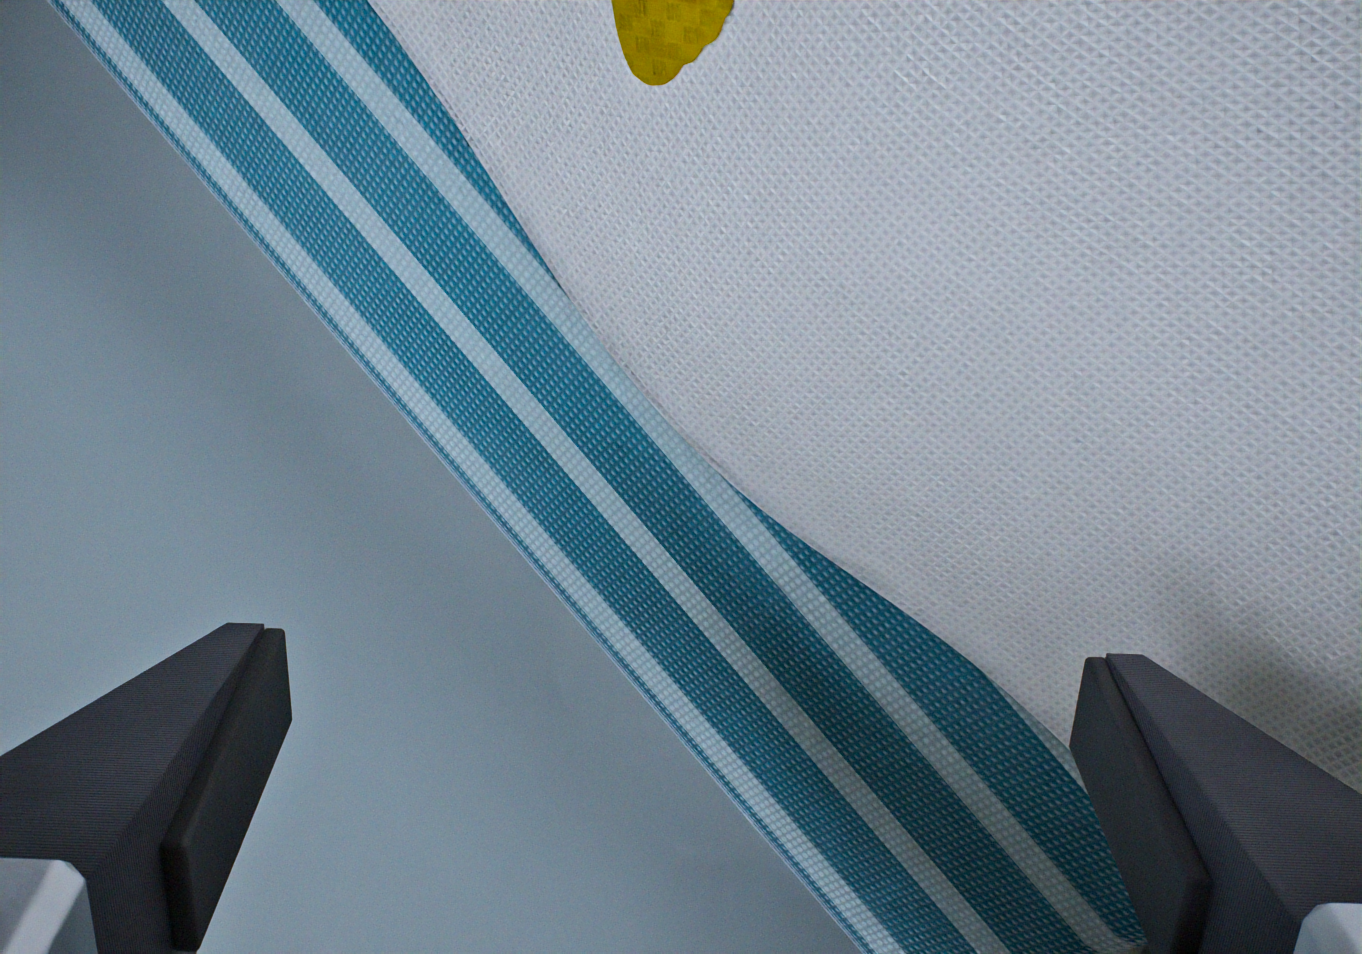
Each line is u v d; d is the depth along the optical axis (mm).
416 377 272
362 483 316
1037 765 231
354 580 304
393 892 278
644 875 308
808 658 248
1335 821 112
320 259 271
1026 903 247
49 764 113
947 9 179
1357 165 161
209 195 329
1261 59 162
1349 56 157
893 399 211
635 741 322
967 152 187
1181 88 168
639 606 267
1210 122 168
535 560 277
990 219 189
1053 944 248
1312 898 102
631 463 250
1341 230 166
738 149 206
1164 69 168
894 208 197
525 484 269
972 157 187
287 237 273
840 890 273
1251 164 168
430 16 226
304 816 276
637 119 213
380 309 268
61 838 103
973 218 191
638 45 207
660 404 237
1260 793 116
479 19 221
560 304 242
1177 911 115
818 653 246
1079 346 191
